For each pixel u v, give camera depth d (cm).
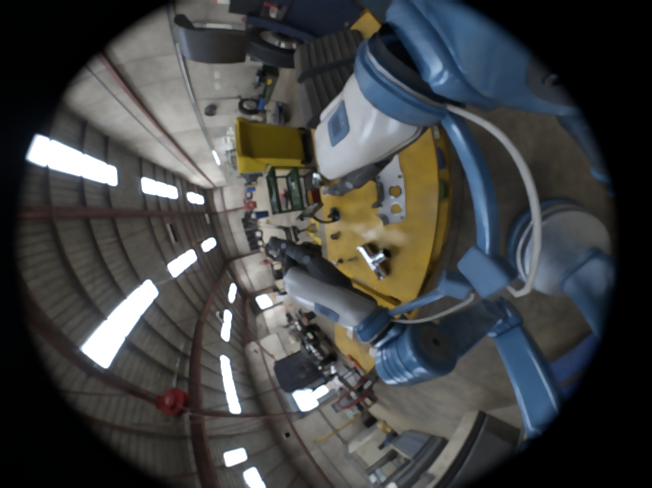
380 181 30.2
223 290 1370.0
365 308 13.1
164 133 223.1
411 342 8.1
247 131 126.1
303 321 544.4
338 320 14.9
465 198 52.4
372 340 11.2
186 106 169.7
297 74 17.1
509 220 28.5
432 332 8.7
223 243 1798.8
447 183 36.0
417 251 27.6
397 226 30.9
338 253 60.2
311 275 16.5
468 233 57.1
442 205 41.7
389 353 9.7
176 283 578.6
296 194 170.6
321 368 403.2
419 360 6.2
